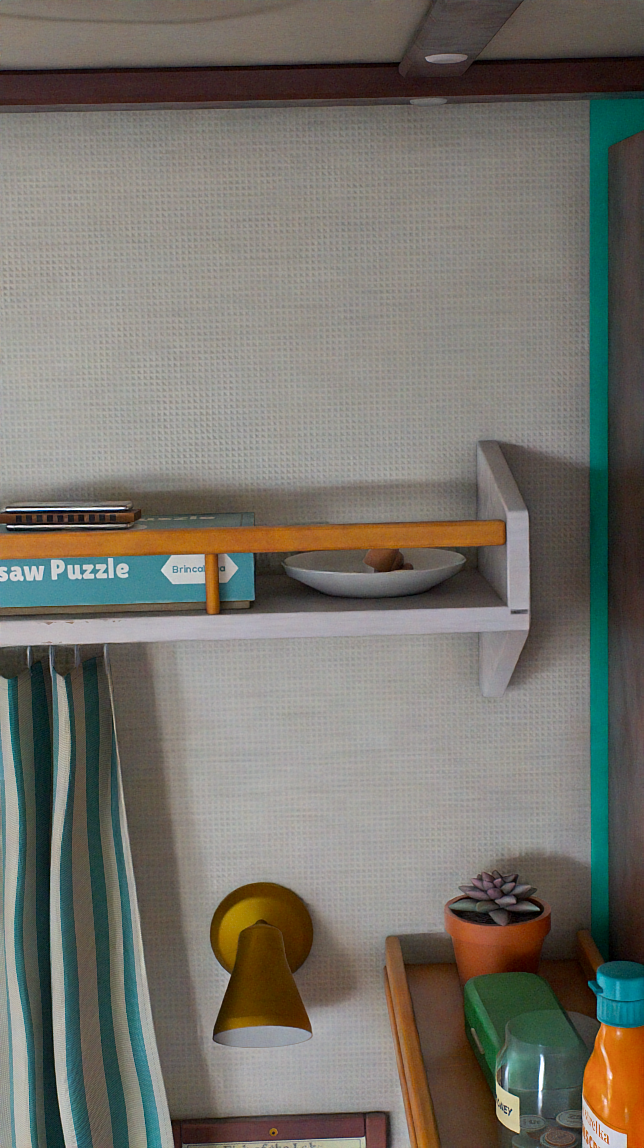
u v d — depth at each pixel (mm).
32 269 1393
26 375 1406
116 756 1388
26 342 1402
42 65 1295
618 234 1357
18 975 1338
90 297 1398
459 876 1477
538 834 1474
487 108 1385
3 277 1394
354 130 1385
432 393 1417
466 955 1386
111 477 1419
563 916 1485
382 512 1430
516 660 1329
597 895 1483
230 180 1388
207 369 1409
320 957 1484
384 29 1165
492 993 1298
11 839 1333
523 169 1393
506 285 1406
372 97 1327
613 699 1431
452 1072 1272
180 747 1454
